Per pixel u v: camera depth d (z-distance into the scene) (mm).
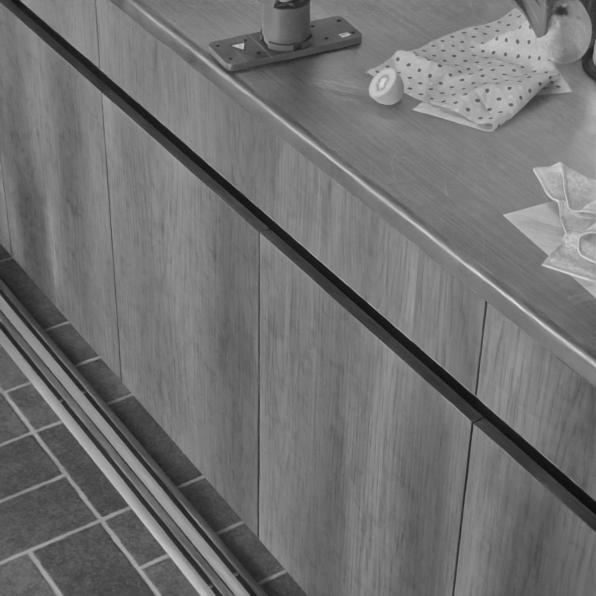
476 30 2046
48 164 2671
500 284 1578
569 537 1649
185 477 2665
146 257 2424
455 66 1959
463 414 1754
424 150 1797
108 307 2648
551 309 1544
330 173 1794
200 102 2076
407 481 1921
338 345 1962
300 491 2210
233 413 2327
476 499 1790
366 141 1812
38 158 2705
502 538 1769
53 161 2645
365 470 2011
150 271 2428
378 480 1988
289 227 1971
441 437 1813
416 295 1756
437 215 1683
